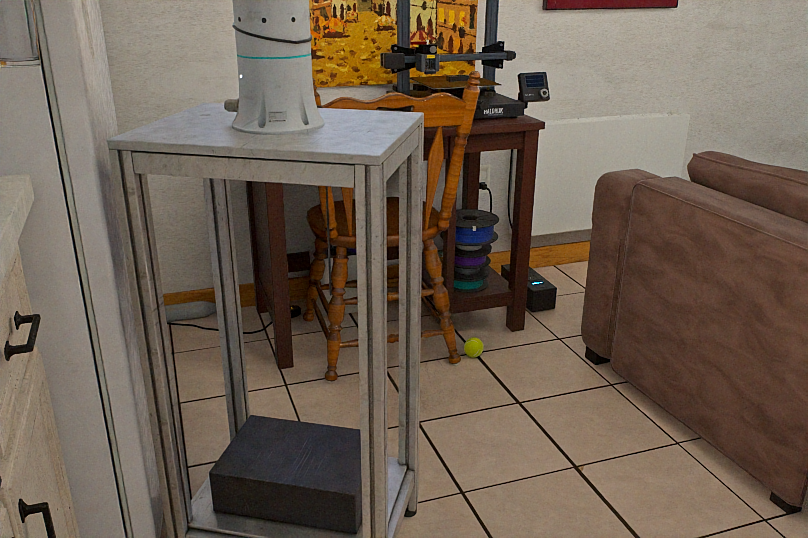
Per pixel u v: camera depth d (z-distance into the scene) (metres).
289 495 1.481
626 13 2.873
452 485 1.853
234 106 1.293
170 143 1.169
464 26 2.662
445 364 2.407
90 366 1.338
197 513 1.539
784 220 1.736
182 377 2.326
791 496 1.713
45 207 1.213
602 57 2.910
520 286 2.557
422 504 1.788
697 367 1.931
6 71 1.123
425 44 2.358
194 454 1.965
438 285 2.341
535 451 1.982
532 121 2.342
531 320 2.704
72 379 1.336
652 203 2.000
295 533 1.486
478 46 2.728
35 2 1.111
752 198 1.904
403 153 1.271
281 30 1.184
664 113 3.054
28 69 1.131
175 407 1.411
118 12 2.306
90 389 1.354
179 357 2.443
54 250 1.242
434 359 2.439
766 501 1.802
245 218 2.683
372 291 1.190
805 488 1.686
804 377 1.626
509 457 1.958
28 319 0.997
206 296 2.729
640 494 1.824
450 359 2.388
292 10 1.183
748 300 1.737
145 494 1.476
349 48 2.558
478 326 2.658
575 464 1.934
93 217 1.246
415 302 1.524
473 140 2.307
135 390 1.417
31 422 1.011
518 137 2.354
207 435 2.044
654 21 2.926
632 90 3.010
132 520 1.488
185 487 1.480
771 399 1.719
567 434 2.054
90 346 1.325
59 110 1.170
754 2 3.043
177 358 2.437
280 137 1.208
